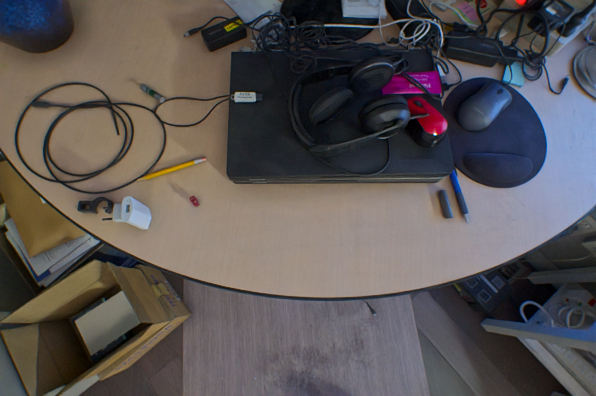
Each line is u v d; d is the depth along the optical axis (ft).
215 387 3.682
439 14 2.229
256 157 1.710
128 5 2.239
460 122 1.926
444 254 1.720
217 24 2.079
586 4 1.912
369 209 1.795
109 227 1.756
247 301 3.971
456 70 2.086
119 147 1.904
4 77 2.051
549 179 1.856
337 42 2.114
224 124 1.955
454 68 2.090
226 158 1.886
